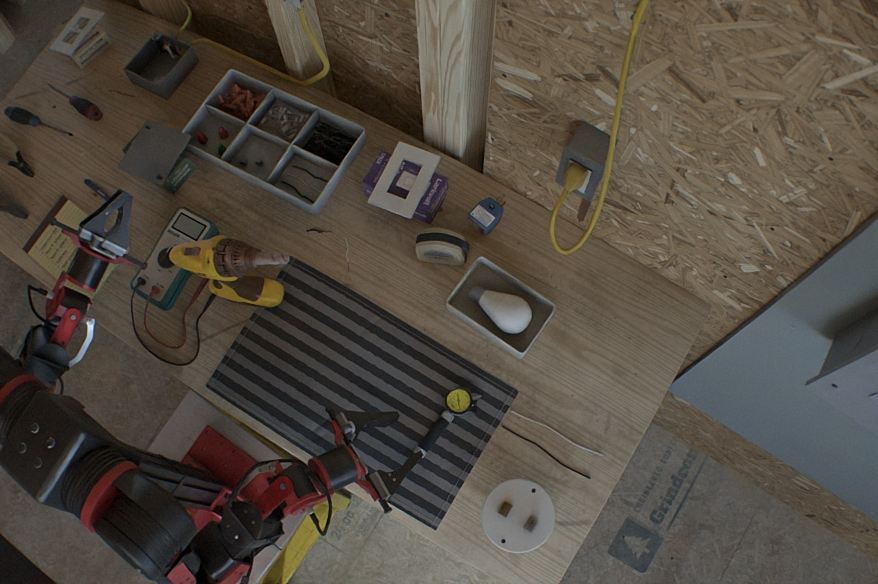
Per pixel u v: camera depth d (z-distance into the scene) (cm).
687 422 192.5
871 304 93.8
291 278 127.5
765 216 95.2
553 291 127.7
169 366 124.5
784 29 64.2
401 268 128.2
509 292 127.1
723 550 203.6
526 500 116.4
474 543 119.4
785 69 69.2
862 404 98.9
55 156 132.6
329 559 202.3
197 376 124.2
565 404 123.9
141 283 122.3
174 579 95.6
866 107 66.3
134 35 138.3
